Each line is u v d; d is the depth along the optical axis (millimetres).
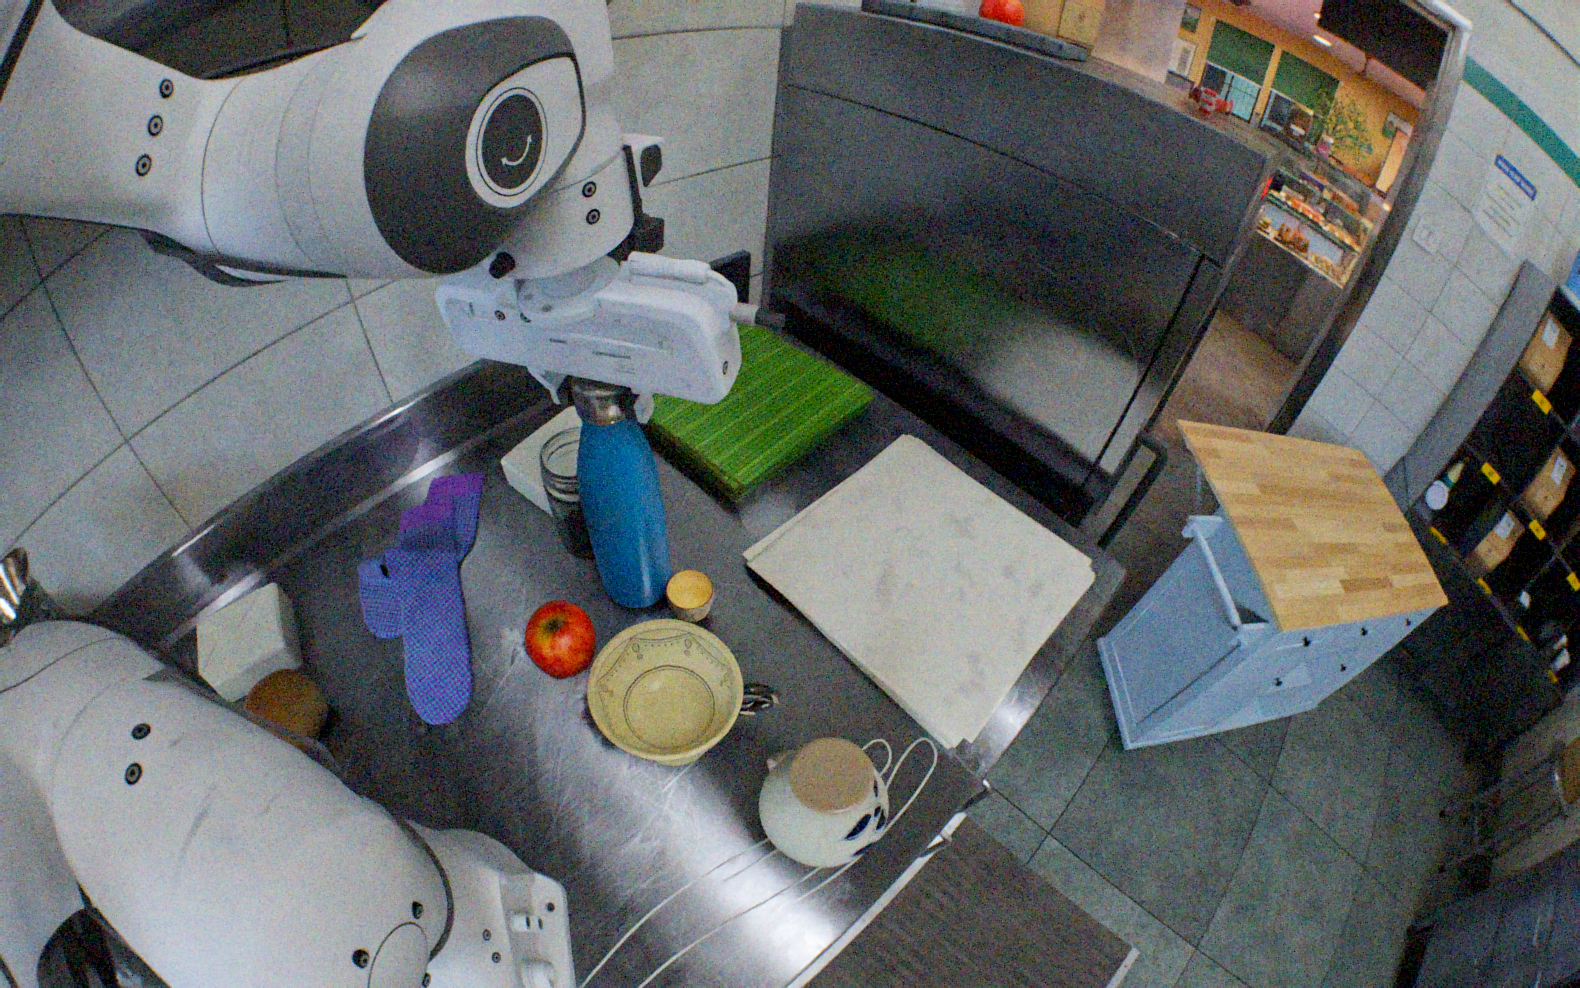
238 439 463
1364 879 977
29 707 68
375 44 119
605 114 236
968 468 744
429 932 134
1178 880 1090
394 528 607
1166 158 429
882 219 714
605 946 367
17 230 147
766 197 848
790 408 746
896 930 1046
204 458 436
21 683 69
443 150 137
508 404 714
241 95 125
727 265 852
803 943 385
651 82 592
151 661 136
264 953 75
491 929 294
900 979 970
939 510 678
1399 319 1236
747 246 888
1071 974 956
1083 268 558
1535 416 815
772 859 431
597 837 428
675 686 486
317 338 487
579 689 514
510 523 629
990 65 499
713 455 682
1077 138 483
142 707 105
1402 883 923
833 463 730
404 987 108
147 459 375
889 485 697
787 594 589
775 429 719
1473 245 880
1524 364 752
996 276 642
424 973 124
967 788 480
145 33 133
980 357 720
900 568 620
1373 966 763
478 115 141
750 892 411
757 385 771
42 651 87
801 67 659
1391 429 1410
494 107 145
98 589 358
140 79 79
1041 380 670
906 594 599
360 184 128
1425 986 519
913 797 471
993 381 723
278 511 525
